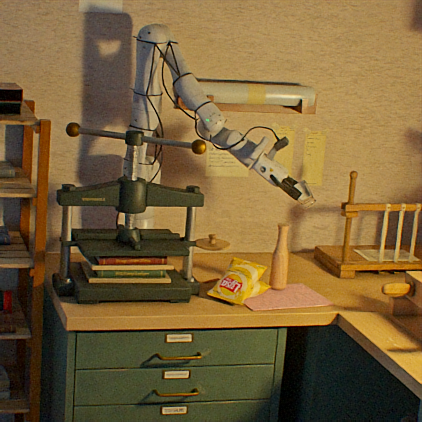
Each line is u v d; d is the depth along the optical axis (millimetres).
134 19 3611
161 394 3225
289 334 3592
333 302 3420
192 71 3704
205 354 3272
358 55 3846
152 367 3247
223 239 3875
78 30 3572
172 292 3285
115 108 3665
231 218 3865
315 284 3590
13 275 3707
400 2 3840
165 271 3322
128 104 3674
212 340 3267
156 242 3341
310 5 3757
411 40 3885
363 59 3854
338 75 3844
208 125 3418
